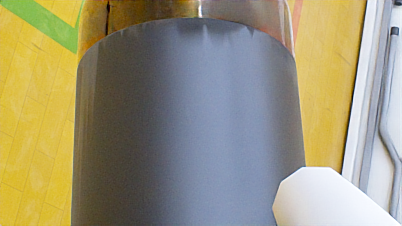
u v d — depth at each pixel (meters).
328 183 0.051
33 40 1.836
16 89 1.787
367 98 3.006
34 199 1.804
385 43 3.051
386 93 2.961
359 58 3.061
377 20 3.123
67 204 1.882
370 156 2.892
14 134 1.774
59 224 1.857
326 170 0.056
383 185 2.858
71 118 1.913
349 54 3.029
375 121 2.941
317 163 2.795
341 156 2.931
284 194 0.054
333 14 2.953
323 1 2.901
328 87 2.889
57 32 1.895
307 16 2.806
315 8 2.853
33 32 1.838
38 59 1.844
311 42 2.816
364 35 3.092
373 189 2.862
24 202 1.781
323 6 2.899
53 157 1.859
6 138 1.755
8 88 1.770
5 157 1.749
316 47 2.841
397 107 2.960
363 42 3.082
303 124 2.739
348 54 3.023
